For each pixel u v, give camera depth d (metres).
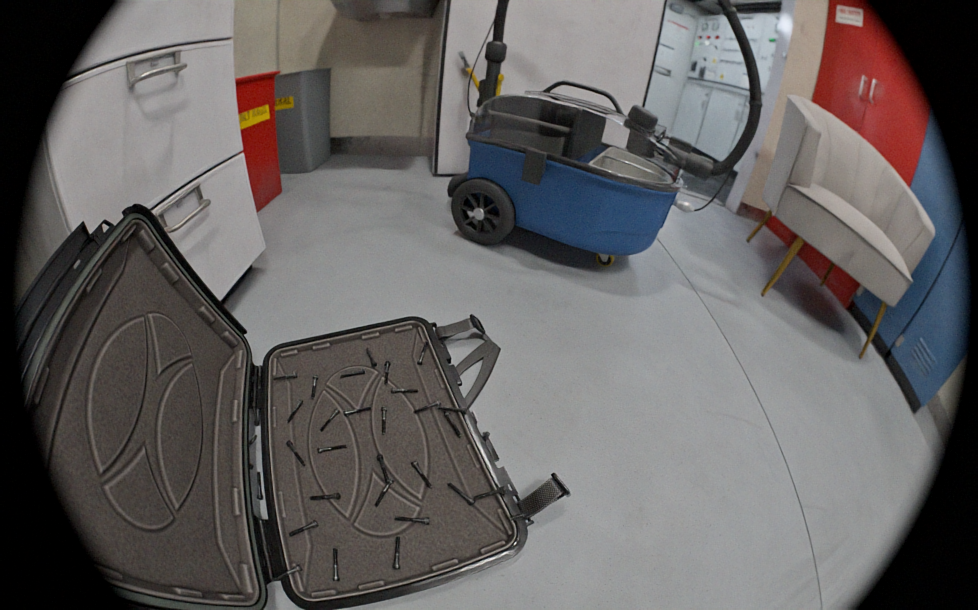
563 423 0.439
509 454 0.395
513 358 0.526
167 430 0.190
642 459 0.397
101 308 0.144
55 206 0.095
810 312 0.789
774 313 0.740
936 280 0.337
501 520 0.308
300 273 0.626
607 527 0.319
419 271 0.678
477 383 0.472
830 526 0.241
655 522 0.321
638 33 0.866
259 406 0.357
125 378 0.156
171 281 0.273
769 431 0.427
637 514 0.331
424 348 0.483
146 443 0.154
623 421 0.447
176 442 0.195
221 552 0.169
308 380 0.418
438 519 0.304
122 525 0.077
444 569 0.252
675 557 0.277
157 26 0.137
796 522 0.274
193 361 0.281
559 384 0.494
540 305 0.638
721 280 0.833
